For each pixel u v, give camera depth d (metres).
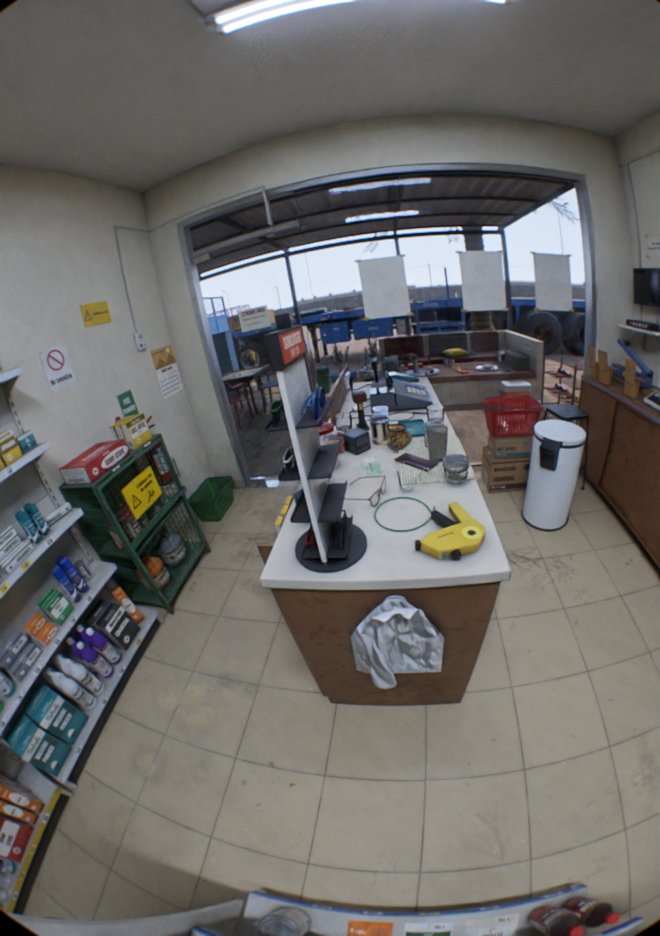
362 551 0.810
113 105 0.708
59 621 1.072
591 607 1.300
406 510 0.952
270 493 2.971
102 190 1.424
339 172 1.714
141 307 2.080
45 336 1.275
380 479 1.134
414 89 1.087
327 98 1.179
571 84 0.678
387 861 0.535
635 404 1.458
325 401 0.725
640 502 1.466
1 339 0.992
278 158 1.687
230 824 0.689
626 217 1.408
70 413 1.501
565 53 0.442
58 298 1.321
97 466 1.381
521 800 0.629
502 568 0.679
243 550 2.288
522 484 2.330
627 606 1.208
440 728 1.010
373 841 0.619
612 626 1.152
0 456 0.913
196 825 0.664
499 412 2.078
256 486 3.126
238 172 1.757
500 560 0.702
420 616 0.758
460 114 1.330
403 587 0.730
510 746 0.850
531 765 0.744
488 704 1.050
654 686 0.776
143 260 2.026
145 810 0.680
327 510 0.753
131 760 0.896
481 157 1.492
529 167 1.454
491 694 1.088
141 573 1.600
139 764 0.886
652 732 0.604
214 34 0.480
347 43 0.676
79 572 1.331
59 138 0.727
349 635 0.881
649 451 1.367
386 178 2.460
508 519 2.100
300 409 0.661
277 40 0.608
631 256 1.557
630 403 1.509
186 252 2.119
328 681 1.076
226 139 1.466
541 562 1.685
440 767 0.855
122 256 1.792
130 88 0.643
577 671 1.033
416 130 1.465
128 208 1.732
